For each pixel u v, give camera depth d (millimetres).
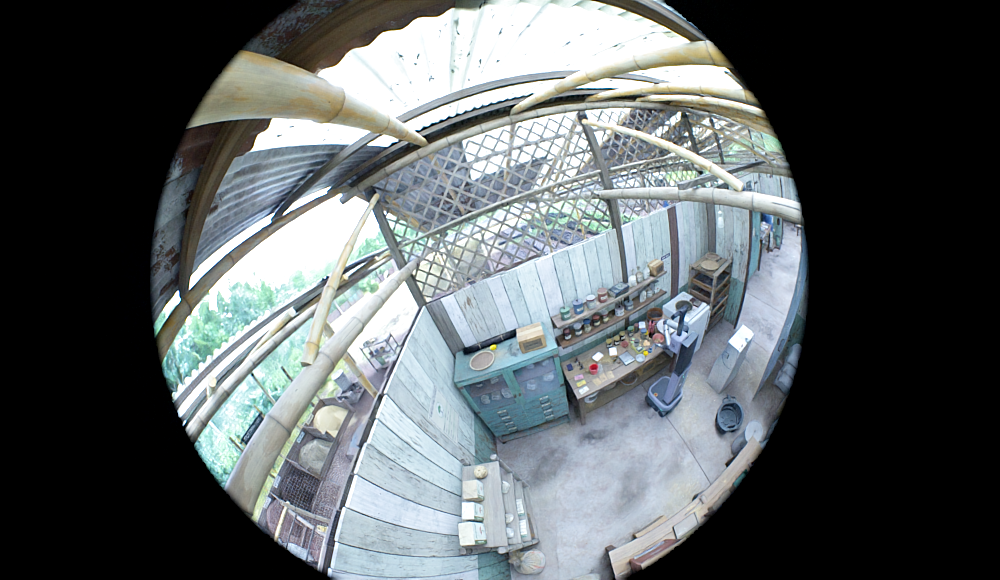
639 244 1915
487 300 2057
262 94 60
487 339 2092
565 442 1942
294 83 92
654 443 1267
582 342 2299
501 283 2004
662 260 1987
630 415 1797
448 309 2074
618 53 376
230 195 281
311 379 477
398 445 806
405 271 1631
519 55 458
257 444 178
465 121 1617
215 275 342
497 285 2009
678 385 1327
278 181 538
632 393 2057
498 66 565
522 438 2255
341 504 333
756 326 1085
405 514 503
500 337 2061
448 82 623
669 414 1441
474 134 1560
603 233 1928
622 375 1717
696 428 1008
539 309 2115
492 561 547
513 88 1000
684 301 1918
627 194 1340
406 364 1285
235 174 232
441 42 281
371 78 333
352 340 771
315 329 606
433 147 1567
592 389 1773
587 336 1987
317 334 603
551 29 272
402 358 1270
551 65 615
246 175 284
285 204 822
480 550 534
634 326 2211
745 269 1189
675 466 834
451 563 366
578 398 1762
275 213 827
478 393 1929
